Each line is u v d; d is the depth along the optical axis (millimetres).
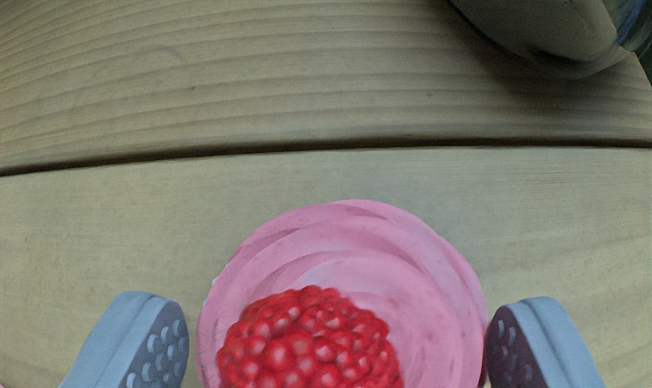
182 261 112
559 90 133
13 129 137
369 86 134
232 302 55
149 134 130
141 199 121
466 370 54
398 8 150
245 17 150
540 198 117
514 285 106
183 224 117
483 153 123
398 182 120
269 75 137
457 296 56
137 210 119
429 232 70
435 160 123
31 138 134
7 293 107
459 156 123
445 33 144
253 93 135
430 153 124
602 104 131
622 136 127
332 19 148
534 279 107
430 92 133
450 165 122
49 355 99
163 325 55
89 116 135
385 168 122
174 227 117
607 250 108
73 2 170
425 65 138
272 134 128
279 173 122
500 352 54
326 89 134
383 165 122
